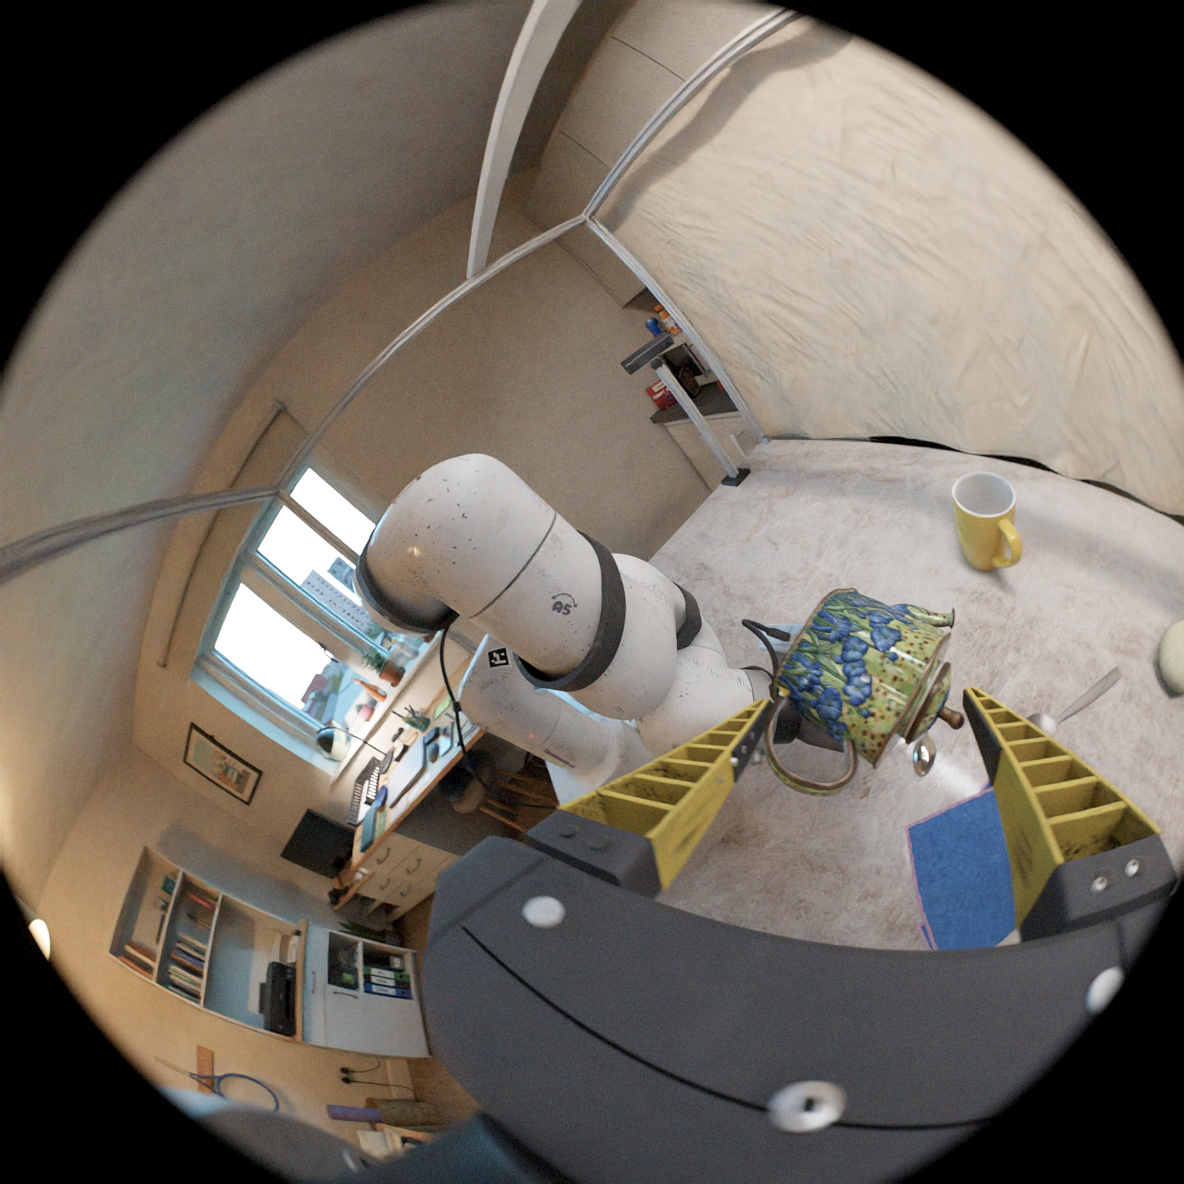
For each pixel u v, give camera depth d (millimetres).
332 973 1169
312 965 966
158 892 587
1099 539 138
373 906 1723
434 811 1576
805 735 252
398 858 1332
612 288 1232
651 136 217
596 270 1166
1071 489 184
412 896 1762
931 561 361
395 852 1312
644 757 476
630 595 209
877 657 101
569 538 185
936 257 159
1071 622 165
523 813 1853
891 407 470
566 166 618
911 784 255
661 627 221
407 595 201
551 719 407
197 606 1104
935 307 226
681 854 75
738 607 585
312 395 1052
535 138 600
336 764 1786
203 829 1211
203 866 1024
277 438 1045
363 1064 700
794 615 494
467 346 1215
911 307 263
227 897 934
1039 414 192
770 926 263
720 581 654
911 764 267
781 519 632
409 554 156
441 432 1333
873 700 97
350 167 306
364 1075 625
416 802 1221
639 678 207
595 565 194
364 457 1253
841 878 250
